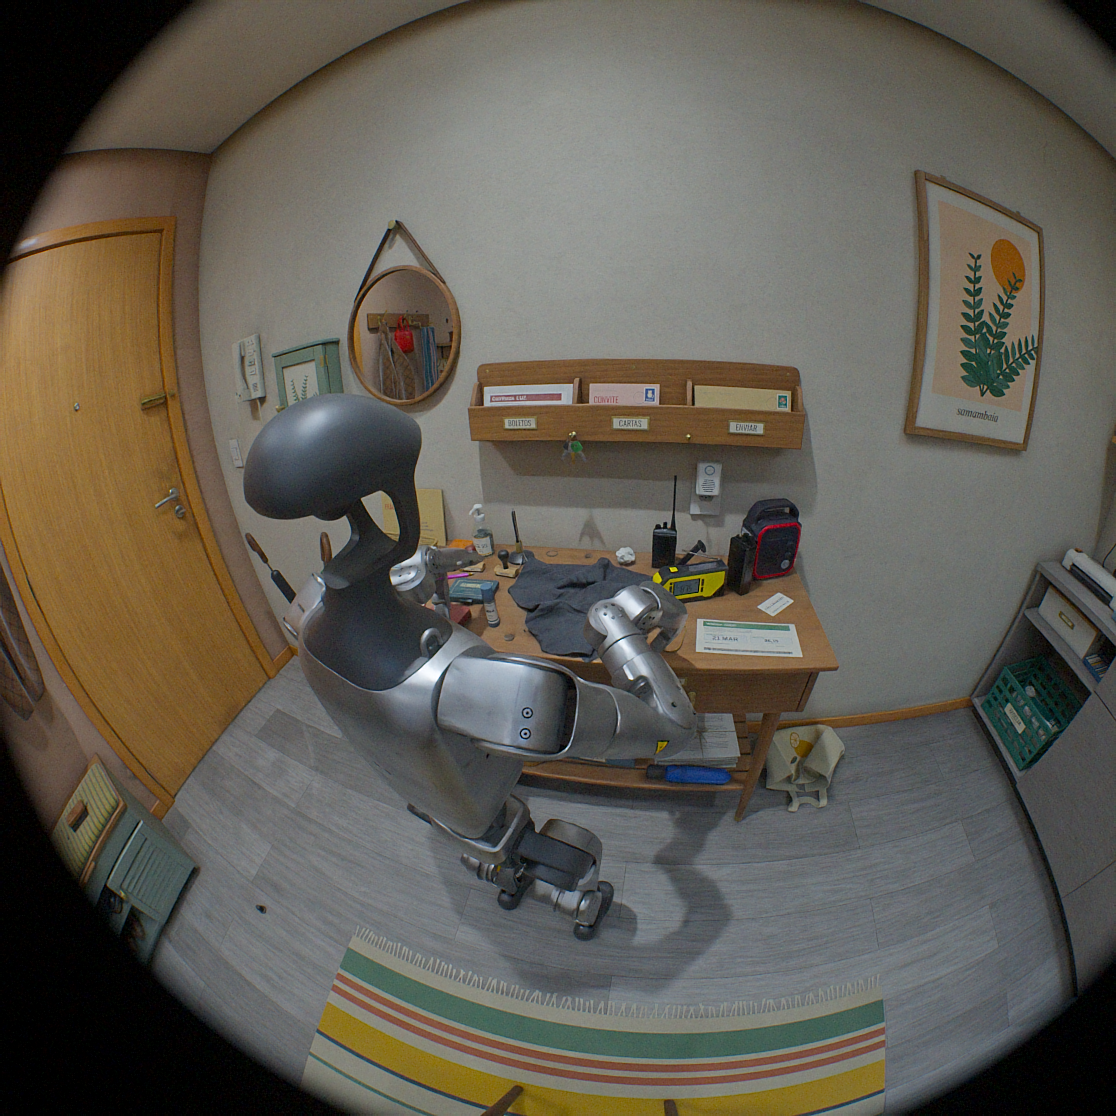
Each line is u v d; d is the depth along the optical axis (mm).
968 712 1218
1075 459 789
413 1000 367
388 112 620
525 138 673
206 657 1001
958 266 661
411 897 691
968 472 879
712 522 1022
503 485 1040
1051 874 379
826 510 976
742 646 727
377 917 591
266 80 376
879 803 967
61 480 333
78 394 369
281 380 897
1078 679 854
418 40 502
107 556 556
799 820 979
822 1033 279
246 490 184
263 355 939
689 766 1011
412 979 433
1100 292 541
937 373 783
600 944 646
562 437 891
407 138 664
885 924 557
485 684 256
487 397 925
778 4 411
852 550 1013
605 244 778
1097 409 703
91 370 409
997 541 946
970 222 600
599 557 1046
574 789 1143
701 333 841
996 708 1034
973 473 878
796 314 796
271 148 620
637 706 329
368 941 503
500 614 818
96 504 509
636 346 868
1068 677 918
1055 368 702
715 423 844
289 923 432
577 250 788
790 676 701
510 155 694
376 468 229
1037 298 629
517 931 661
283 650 1483
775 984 478
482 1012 392
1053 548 923
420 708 240
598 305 837
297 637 316
